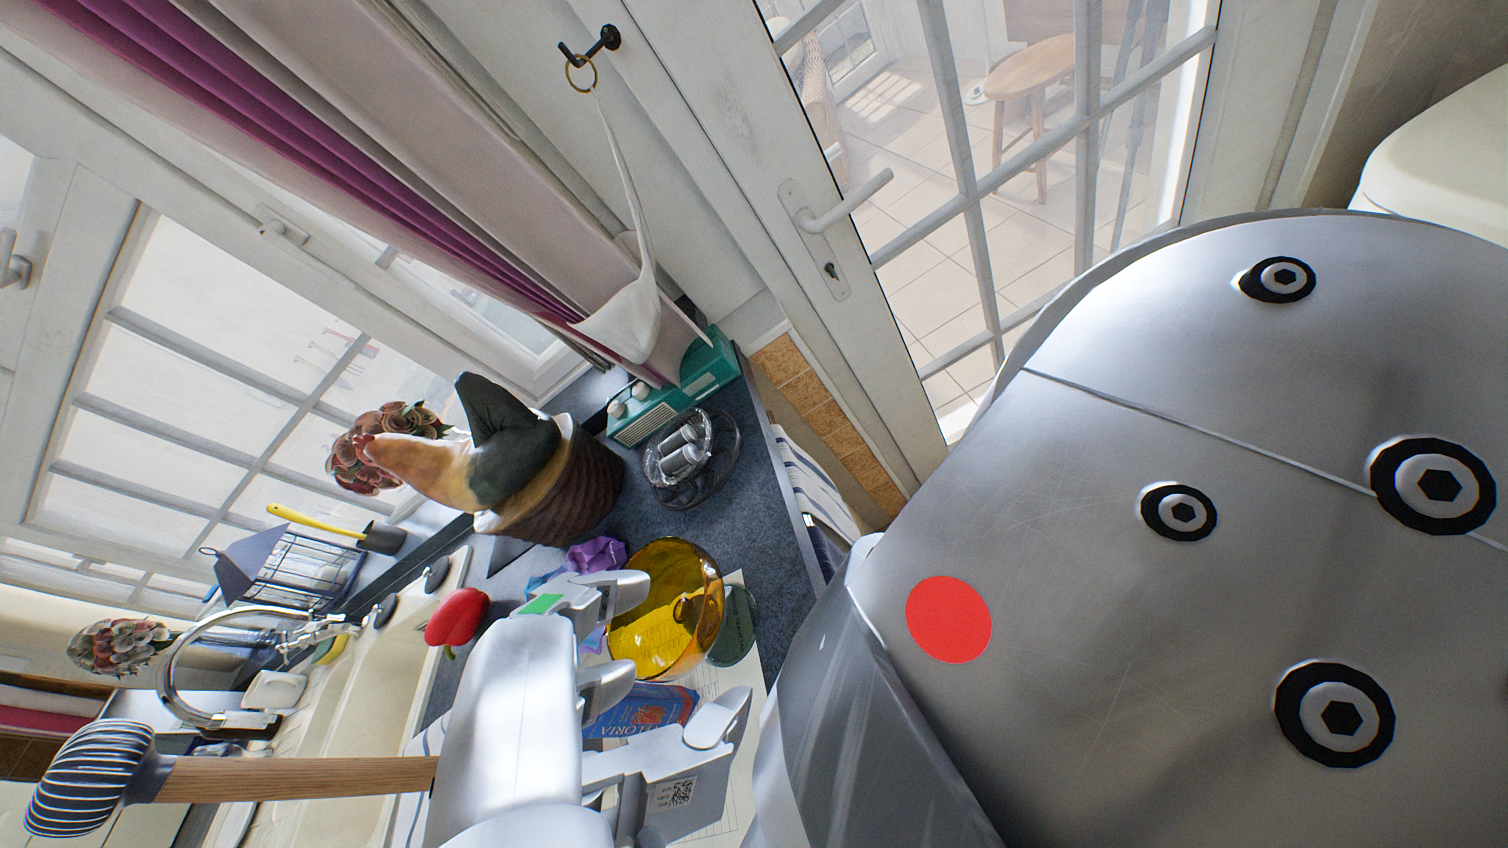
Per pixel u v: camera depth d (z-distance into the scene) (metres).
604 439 0.706
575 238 0.431
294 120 0.269
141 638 0.890
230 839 0.737
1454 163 0.408
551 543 0.588
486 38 0.417
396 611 0.820
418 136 0.319
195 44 0.232
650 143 0.519
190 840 0.874
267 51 0.255
